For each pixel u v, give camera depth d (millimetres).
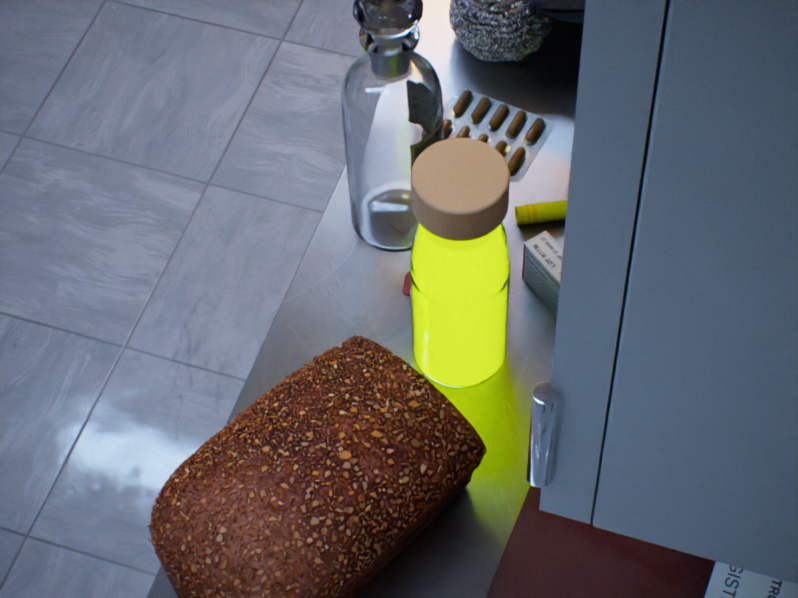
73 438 2211
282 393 1045
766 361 619
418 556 1084
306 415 1019
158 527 1007
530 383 1159
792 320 595
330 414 1019
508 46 1306
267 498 984
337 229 1241
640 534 755
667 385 653
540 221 1233
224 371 2266
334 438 1005
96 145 2506
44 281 2361
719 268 585
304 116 2530
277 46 2616
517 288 1206
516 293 1203
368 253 1227
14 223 2423
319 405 1023
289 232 2402
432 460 1023
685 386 650
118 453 2196
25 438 2212
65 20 2660
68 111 2547
